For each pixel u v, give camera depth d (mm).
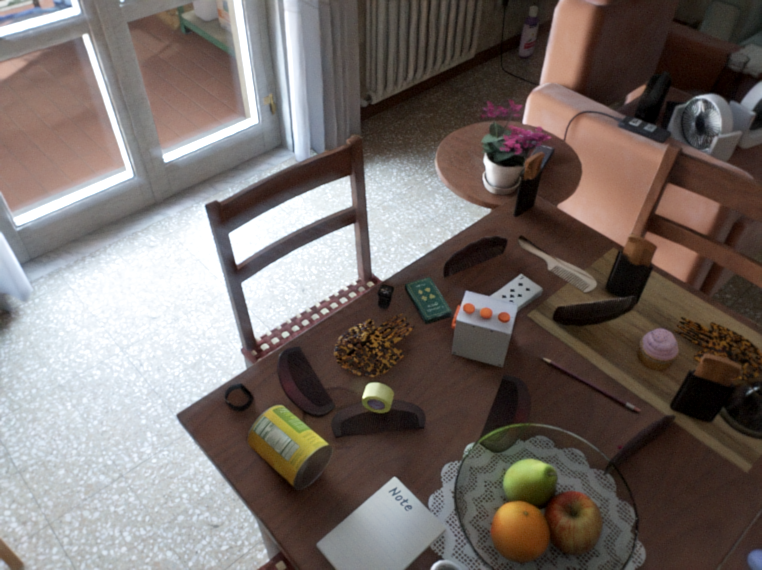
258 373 1111
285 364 1117
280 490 966
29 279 2324
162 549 1675
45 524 1717
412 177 2767
